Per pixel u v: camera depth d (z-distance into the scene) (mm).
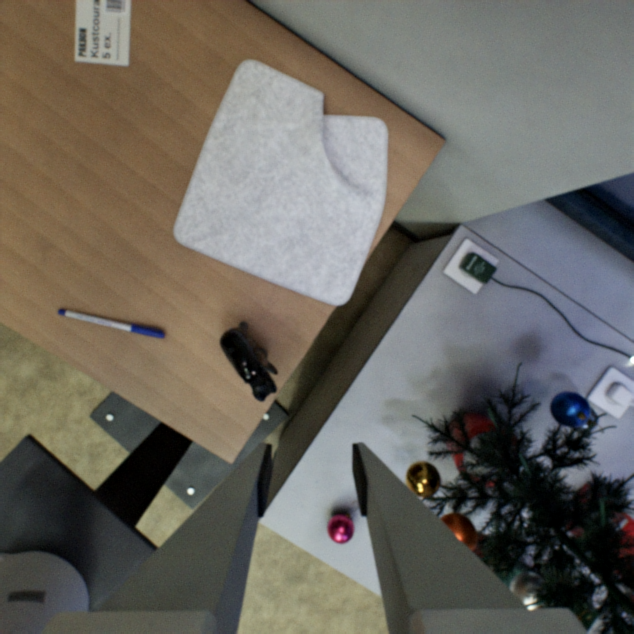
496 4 342
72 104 591
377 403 960
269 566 1489
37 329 627
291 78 585
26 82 587
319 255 613
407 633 82
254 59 585
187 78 587
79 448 1439
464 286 923
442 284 930
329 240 610
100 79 587
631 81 332
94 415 1413
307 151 586
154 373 634
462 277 919
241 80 585
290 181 601
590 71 346
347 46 537
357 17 469
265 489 147
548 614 74
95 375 635
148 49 583
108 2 575
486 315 937
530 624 72
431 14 396
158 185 603
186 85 588
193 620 74
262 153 596
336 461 975
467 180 692
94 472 1449
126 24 579
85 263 616
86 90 589
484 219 913
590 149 436
